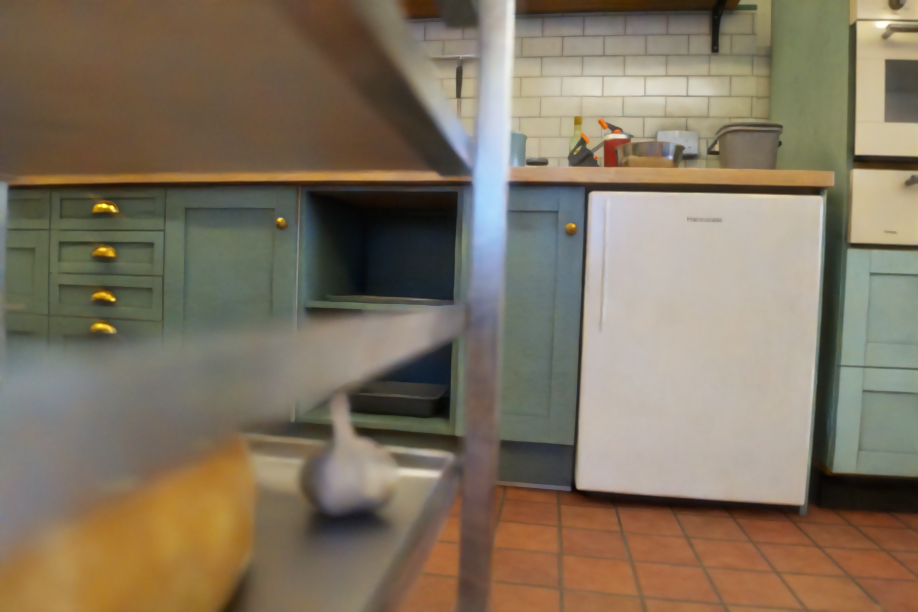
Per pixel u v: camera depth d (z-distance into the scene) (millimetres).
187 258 1767
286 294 1706
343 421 354
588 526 1391
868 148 1400
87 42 205
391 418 1753
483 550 427
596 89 2104
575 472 1596
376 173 1607
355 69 224
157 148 378
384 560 296
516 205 1584
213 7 178
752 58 2008
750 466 1453
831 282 1515
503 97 415
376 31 190
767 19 2002
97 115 301
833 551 1259
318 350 154
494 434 424
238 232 1735
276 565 285
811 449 1470
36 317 1863
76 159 417
